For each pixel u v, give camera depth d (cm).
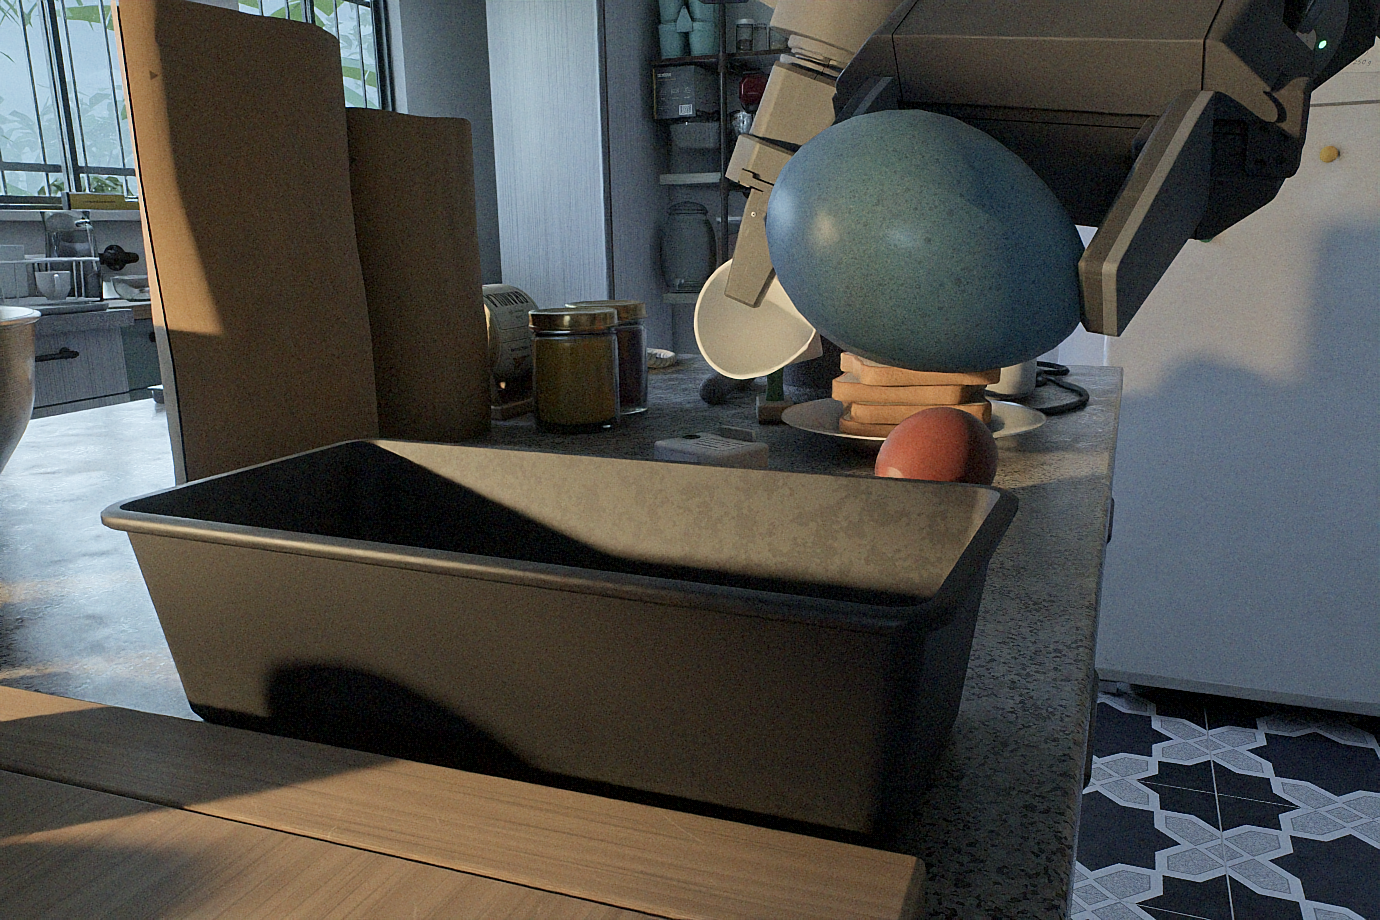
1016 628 42.7
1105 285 23.2
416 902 22.8
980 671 38.7
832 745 25.7
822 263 24.1
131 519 32.9
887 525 35.8
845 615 23.8
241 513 38.7
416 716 31.3
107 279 272.5
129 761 29.2
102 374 235.5
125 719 31.7
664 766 28.1
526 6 394.1
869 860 23.9
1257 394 210.5
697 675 26.7
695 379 113.4
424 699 31.0
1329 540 211.2
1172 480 219.6
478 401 83.6
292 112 64.0
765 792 27.0
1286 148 25.4
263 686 33.7
